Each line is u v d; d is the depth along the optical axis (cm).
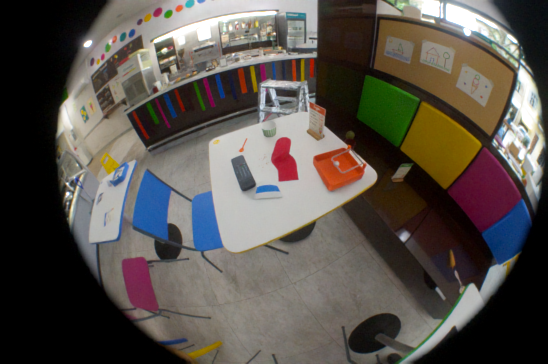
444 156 59.4
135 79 88.6
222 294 58.6
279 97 159.1
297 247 92.5
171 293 43.3
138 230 26.7
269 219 40.1
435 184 71.2
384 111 92.7
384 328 31.3
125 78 76.5
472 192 42.0
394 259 63.6
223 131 203.6
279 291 66.6
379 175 88.9
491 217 25.4
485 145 34.1
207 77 155.0
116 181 38.7
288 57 183.5
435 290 29.2
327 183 46.2
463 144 46.2
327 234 99.6
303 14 271.8
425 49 51.1
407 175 87.0
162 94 130.3
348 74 90.2
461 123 46.8
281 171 53.7
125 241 57.1
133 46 129.1
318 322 47.3
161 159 158.2
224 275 70.9
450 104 51.8
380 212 69.5
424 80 61.8
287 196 46.2
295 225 38.8
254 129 74.9
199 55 231.0
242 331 36.6
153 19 124.1
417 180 82.9
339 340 32.3
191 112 170.2
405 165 75.2
